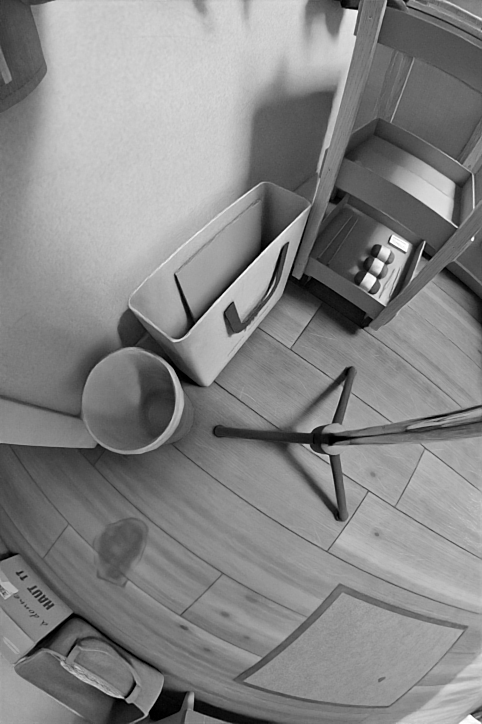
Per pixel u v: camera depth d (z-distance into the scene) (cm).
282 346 74.8
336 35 29.0
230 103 30.9
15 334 27.1
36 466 60.5
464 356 74.4
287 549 55.5
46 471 60.3
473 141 39.4
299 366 72.8
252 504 60.0
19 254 21.9
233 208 47.2
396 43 14.1
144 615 46.5
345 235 77.1
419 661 32.4
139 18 10.7
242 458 64.1
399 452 64.0
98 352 46.2
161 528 57.1
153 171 30.9
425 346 75.4
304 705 29.7
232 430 61.7
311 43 28.3
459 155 46.7
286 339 75.5
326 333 76.4
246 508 59.6
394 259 74.5
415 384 71.0
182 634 44.6
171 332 57.9
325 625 45.2
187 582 51.6
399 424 25.1
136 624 44.9
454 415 16.6
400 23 10.6
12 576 38.7
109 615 45.2
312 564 53.7
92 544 53.8
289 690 33.9
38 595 39.9
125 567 52.1
